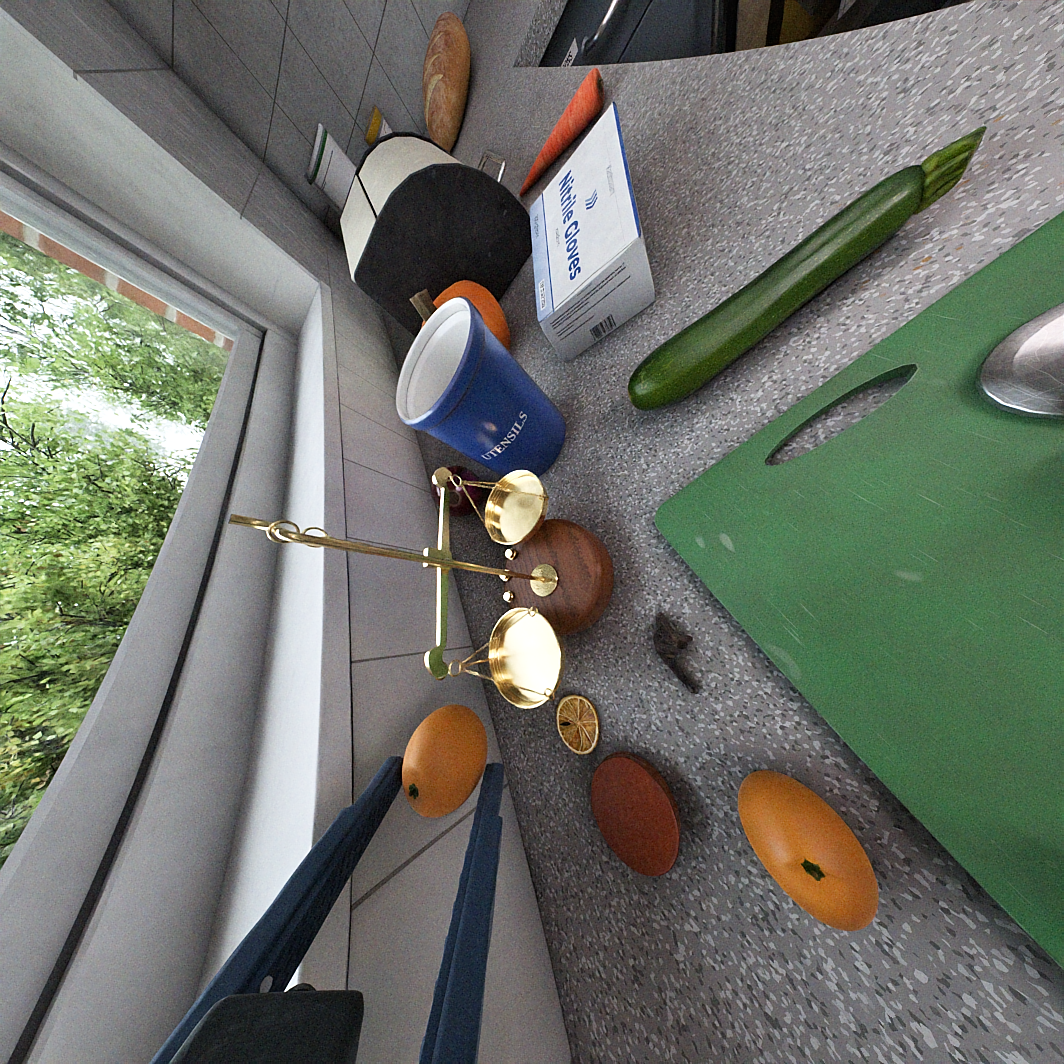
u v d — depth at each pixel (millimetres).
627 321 330
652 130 369
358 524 352
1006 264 171
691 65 352
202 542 377
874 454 180
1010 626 144
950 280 188
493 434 280
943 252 193
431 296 474
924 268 196
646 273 287
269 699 290
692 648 222
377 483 424
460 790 148
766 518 203
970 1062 142
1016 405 154
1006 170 189
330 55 900
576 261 308
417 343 293
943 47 221
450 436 275
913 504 167
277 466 502
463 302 243
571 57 710
